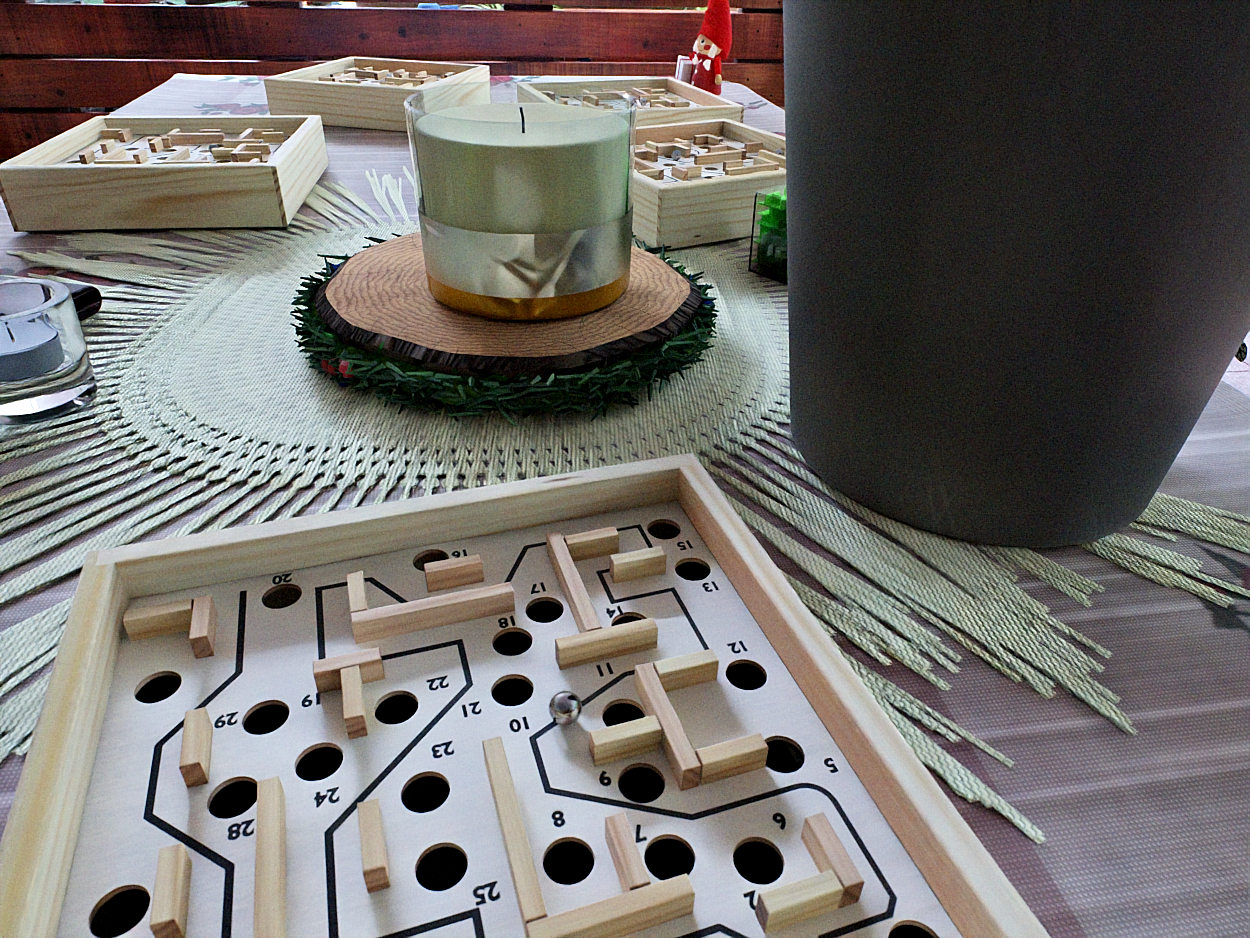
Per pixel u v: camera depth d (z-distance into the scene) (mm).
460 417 426
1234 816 247
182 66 1680
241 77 1242
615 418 431
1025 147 254
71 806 195
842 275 316
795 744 225
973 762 261
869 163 283
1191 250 270
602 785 212
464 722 227
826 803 209
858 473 360
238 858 193
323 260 614
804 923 184
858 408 341
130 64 1666
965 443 321
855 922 184
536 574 278
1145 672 294
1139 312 282
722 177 648
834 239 312
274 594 279
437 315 461
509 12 1709
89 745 212
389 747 220
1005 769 259
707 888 190
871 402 334
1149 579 336
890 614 313
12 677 280
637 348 443
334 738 221
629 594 271
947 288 289
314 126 782
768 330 528
